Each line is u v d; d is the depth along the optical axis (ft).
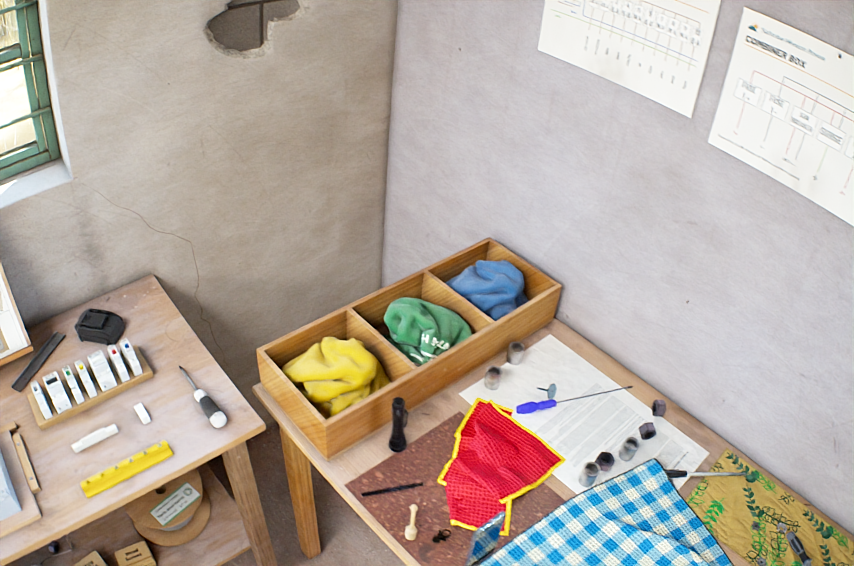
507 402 4.581
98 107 3.943
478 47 4.884
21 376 3.921
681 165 3.941
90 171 4.156
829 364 3.529
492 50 4.787
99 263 4.603
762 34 3.113
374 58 5.549
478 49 4.893
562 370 4.886
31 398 3.723
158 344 4.402
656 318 4.582
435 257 6.404
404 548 3.564
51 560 4.780
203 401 3.937
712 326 4.204
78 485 3.343
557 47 4.298
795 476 3.988
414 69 5.563
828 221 3.250
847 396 3.474
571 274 5.094
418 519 3.739
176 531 5.340
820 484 3.821
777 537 3.681
